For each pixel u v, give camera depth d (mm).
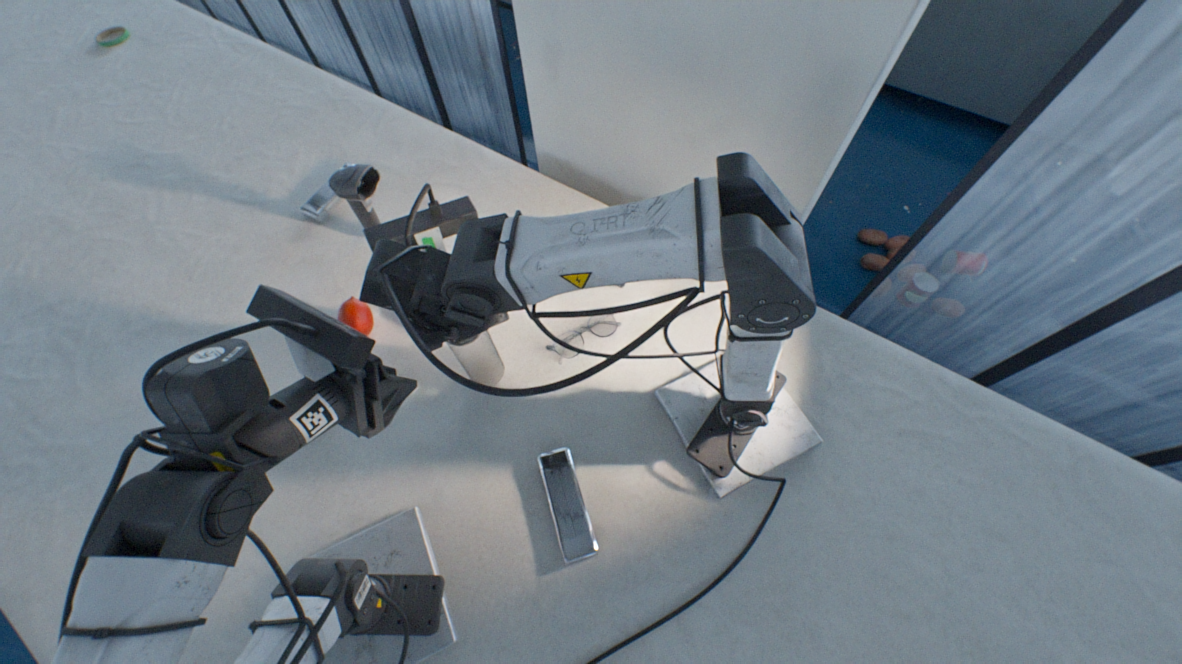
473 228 400
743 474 666
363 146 1046
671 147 823
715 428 689
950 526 641
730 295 341
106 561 295
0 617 1327
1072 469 671
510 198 957
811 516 653
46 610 626
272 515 676
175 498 316
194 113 1123
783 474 681
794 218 374
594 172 996
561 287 387
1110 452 680
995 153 796
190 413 333
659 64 712
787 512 656
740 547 637
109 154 1064
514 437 720
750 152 738
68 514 685
